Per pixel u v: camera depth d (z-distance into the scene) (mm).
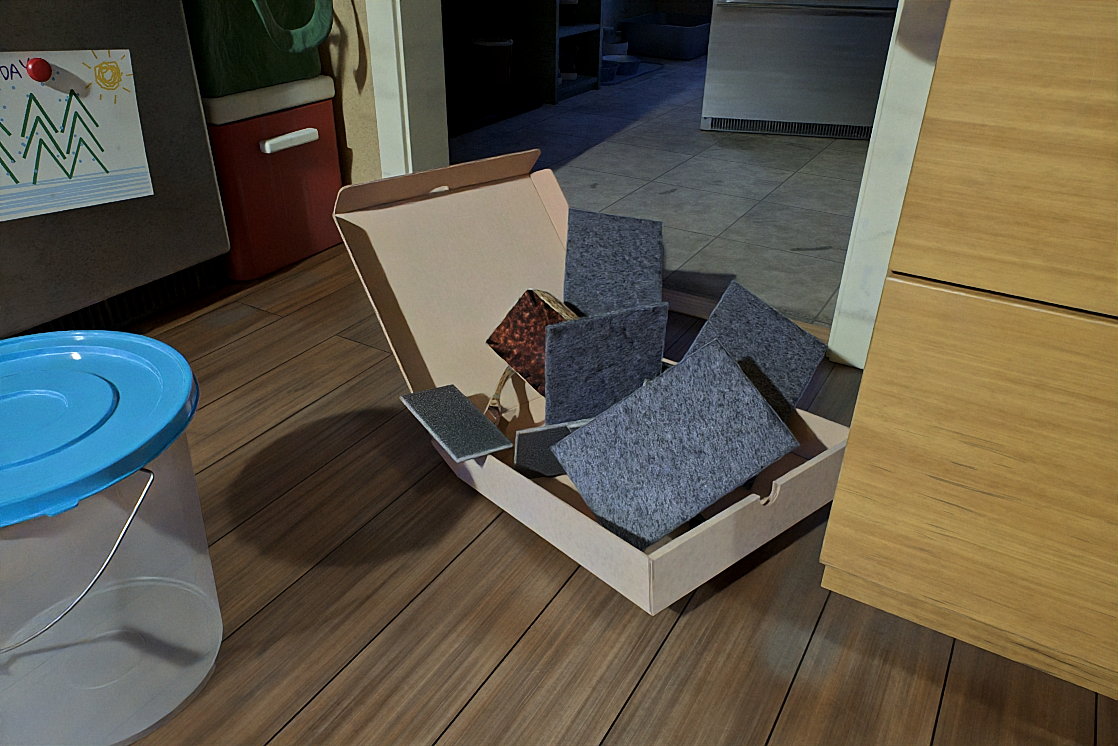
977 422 645
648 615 860
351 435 1141
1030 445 631
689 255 1738
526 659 808
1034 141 544
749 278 1636
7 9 1064
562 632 839
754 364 1030
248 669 794
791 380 1035
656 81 3416
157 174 1309
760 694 776
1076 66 515
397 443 1126
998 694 780
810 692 779
